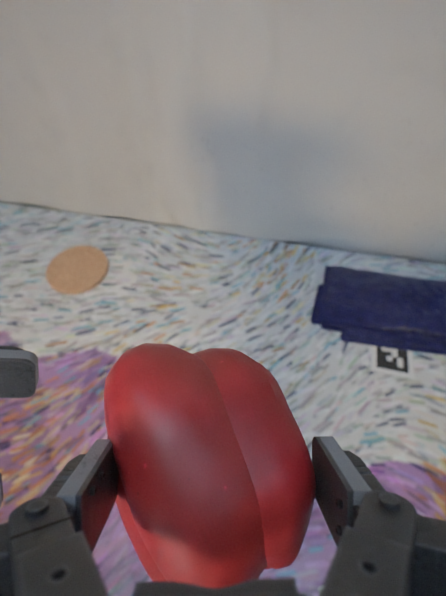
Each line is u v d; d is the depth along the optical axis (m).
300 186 0.564
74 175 0.642
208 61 0.451
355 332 0.536
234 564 0.110
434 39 0.387
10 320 0.574
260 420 0.127
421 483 0.427
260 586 0.072
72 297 0.597
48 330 0.561
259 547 0.115
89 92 0.519
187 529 0.109
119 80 0.493
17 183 0.698
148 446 0.117
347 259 0.628
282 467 0.120
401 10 0.376
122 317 0.572
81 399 0.496
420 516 0.098
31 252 0.658
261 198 0.592
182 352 0.142
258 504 0.116
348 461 0.118
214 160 0.559
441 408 0.476
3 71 0.520
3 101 0.559
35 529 0.085
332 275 0.581
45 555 0.071
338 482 0.110
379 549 0.073
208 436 0.119
